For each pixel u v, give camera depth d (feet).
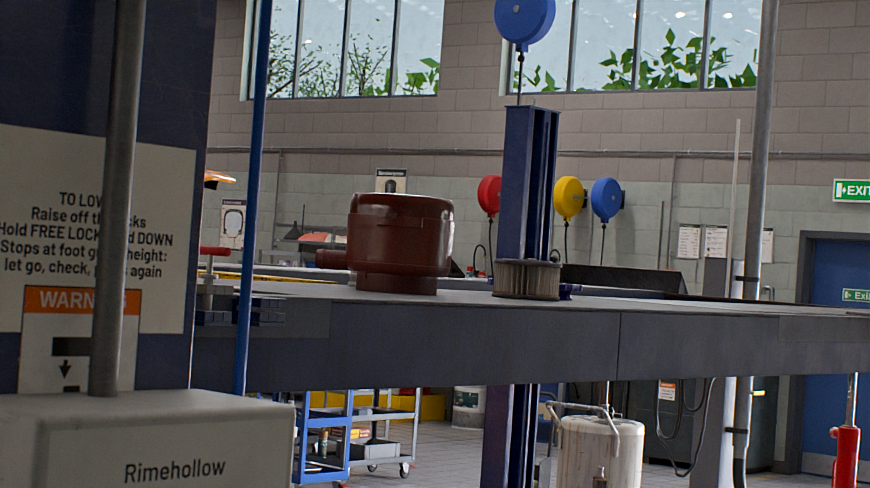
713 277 29.549
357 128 52.361
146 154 3.820
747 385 29.189
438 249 8.170
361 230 8.156
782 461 41.289
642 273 19.940
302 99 54.707
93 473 3.251
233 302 6.067
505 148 20.921
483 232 48.491
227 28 57.026
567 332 7.960
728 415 29.422
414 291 8.167
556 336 7.882
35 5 3.542
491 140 48.493
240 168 56.119
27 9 3.525
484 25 48.952
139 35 3.621
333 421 31.434
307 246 53.615
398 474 36.022
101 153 3.710
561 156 46.680
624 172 45.143
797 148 41.533
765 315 9.726
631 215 44.896
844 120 40.685
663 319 8.726
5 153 3.495
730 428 29.268
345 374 6.621
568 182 45.063
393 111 51.318
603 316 8.226
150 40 3.815
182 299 3.937
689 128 43.783
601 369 8.236
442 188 49.713
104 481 3.276
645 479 38.247
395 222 8.050
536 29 26.980
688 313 8.950
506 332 7.537
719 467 29.241
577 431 24.375
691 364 9.006
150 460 3.374
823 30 41.231
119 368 3.785
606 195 44.185
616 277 20.274
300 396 53.394
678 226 43.791
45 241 3.594
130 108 3.610
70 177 3.641
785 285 41.533
